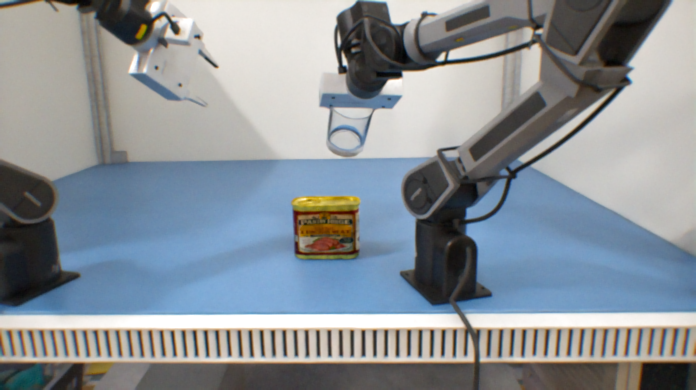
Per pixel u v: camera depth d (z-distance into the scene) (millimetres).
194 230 900
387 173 1364
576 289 629
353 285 655
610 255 740
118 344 574
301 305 602
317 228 734
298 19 1518
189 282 675
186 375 1243
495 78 1539
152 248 811
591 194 1050
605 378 1317
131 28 709
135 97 1587
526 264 713
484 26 517
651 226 836
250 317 581
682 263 704
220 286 660
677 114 764
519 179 1257
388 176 1325
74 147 1465
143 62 747
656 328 546
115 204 1095
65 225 947
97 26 1527
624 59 457
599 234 833
